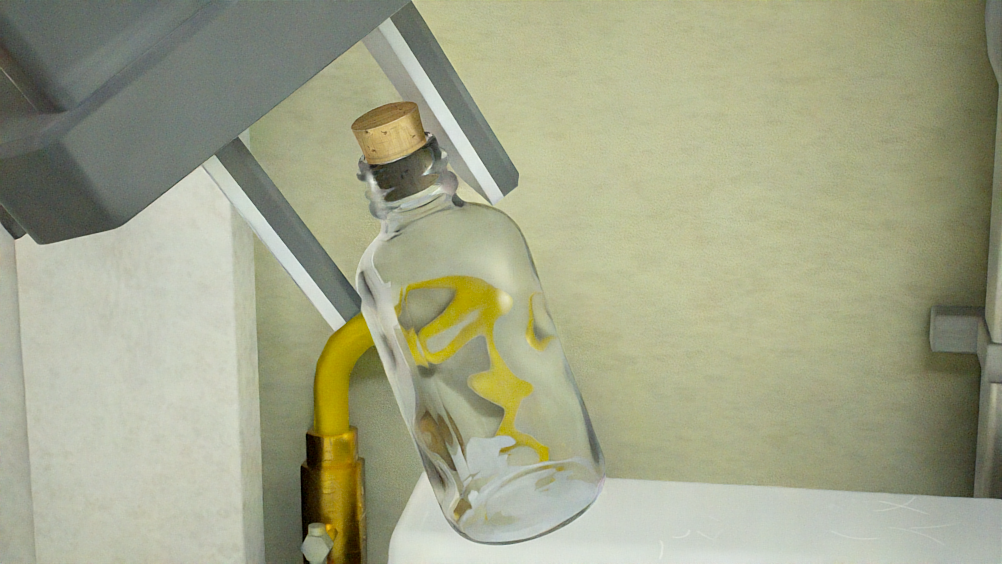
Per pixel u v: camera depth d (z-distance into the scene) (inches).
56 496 36.87
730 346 38.48
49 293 35.83
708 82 37.25
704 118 37.44
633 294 38.60
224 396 35.70
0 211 14.39
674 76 37.35
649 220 38.16
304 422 40.68
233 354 35.46
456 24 37.92
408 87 15.30
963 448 38.08
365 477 40.72
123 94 13.28
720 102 37.31
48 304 35.89
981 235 36.98
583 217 38.40
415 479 40.51
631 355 38.92
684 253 38.19
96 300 35.69
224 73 13.55
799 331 38.13
